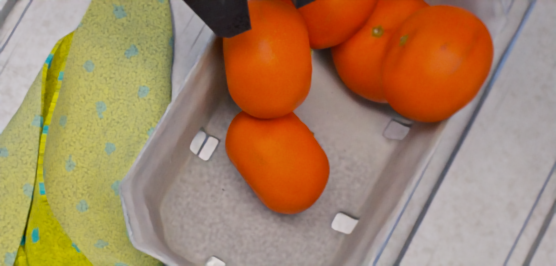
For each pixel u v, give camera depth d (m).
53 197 0.701
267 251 0.704
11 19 0.741
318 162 0.666
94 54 0.720
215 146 0.717
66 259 0.673
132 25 0.721
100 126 0.711
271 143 0.660
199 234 0.705
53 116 0.695
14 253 0.687
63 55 0.719
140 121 0.704
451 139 0.732
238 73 0.638
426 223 0.710
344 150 0.715
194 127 0.693
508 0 0.735
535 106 0.724
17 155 0.693
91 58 0.720
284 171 0.659
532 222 0.723
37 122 0.694
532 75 0.727
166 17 0.722
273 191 0.664
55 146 0.702
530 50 0.730
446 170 0.717
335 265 0.687
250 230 0.706
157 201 0.696
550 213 0.716
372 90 0.690
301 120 0.718
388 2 0.689
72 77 0.714
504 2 0.735
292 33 0.637
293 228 0.706
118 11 0.723
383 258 0.718
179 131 0.671
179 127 0.670
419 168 0.653
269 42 0.633
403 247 0.714
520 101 0.724
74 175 0.707
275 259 0.703
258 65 0.633
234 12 0.603
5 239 0.687
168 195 0.706
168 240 0.700
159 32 0.720
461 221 0.711
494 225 0.711
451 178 0.715
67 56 0.712
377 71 0.683
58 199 0.702
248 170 0.666
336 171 0.712
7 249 0.687
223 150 0.713
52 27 0.728
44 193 0.673
